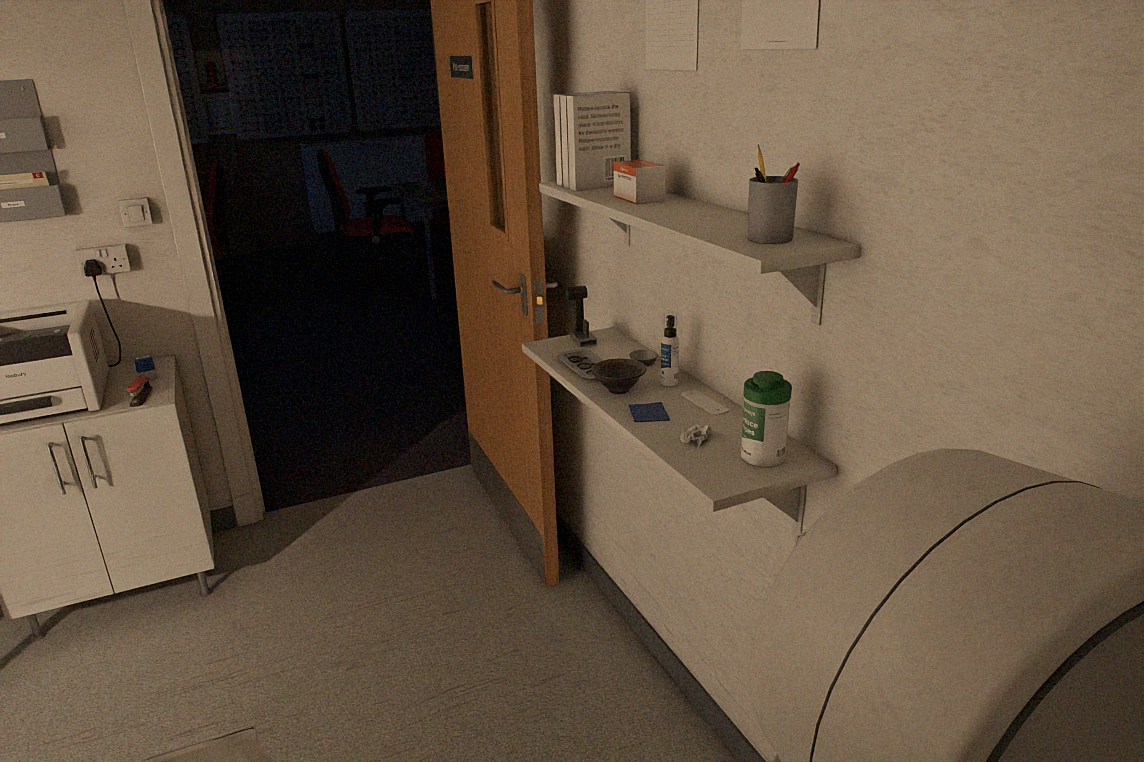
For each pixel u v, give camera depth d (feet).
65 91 7.988
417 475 11.328
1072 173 3.222
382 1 23.525
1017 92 3.371
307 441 12.420
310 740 7.018
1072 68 3.141
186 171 8.676
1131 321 3.118
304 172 24.198
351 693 7.523
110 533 8.149
